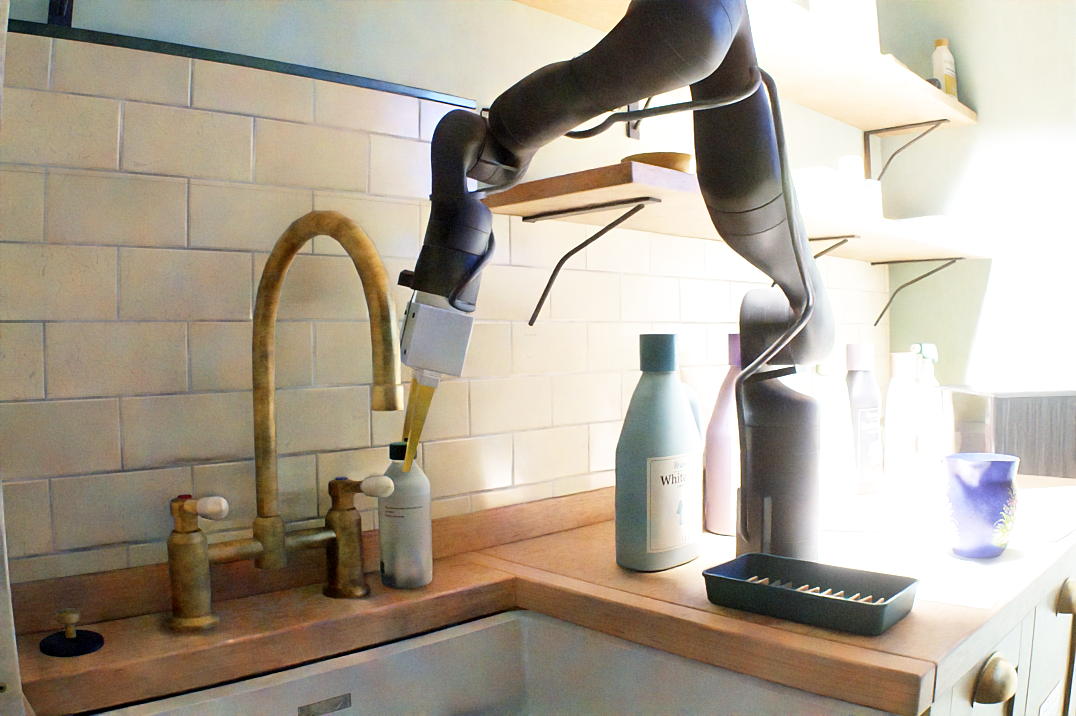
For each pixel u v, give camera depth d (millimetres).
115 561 808
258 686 751
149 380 836
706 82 770
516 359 1173
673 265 1406
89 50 785
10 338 742
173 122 849
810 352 942
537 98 808
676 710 805
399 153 1042
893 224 1401
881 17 1962
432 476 1078
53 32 758
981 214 1807
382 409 680
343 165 989
